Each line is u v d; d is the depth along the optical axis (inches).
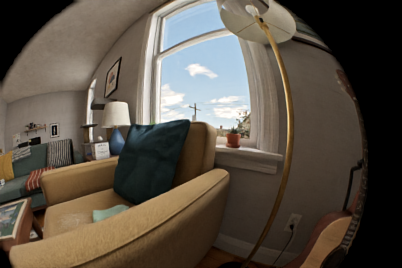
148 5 19.09
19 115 45.24
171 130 16.89
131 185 18.05
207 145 18.07
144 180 16.47
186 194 11.01
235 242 23.26
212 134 18.61
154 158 16.85
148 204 9.18
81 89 115.64
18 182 17.87
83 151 43.77
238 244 22.62
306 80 7.88
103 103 40.41
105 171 26.20
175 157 16.49
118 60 45.02
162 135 17.10
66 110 110.69
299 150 12.91
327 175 8.74
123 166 19.73
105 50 55.90
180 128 16.84
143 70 33.37
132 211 8.11
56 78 60.34
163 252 7.56
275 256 15.73
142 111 37.47
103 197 21.40
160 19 26.82
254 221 20.25
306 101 9.64
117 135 36.81
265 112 15.67
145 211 8.22
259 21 4.34
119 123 33.56
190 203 10.20
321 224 4.98
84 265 3.41
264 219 18.70
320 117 8.30
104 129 66.93
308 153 11.66
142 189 16.53
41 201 24.49
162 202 9.54
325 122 7.67
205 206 11.70
